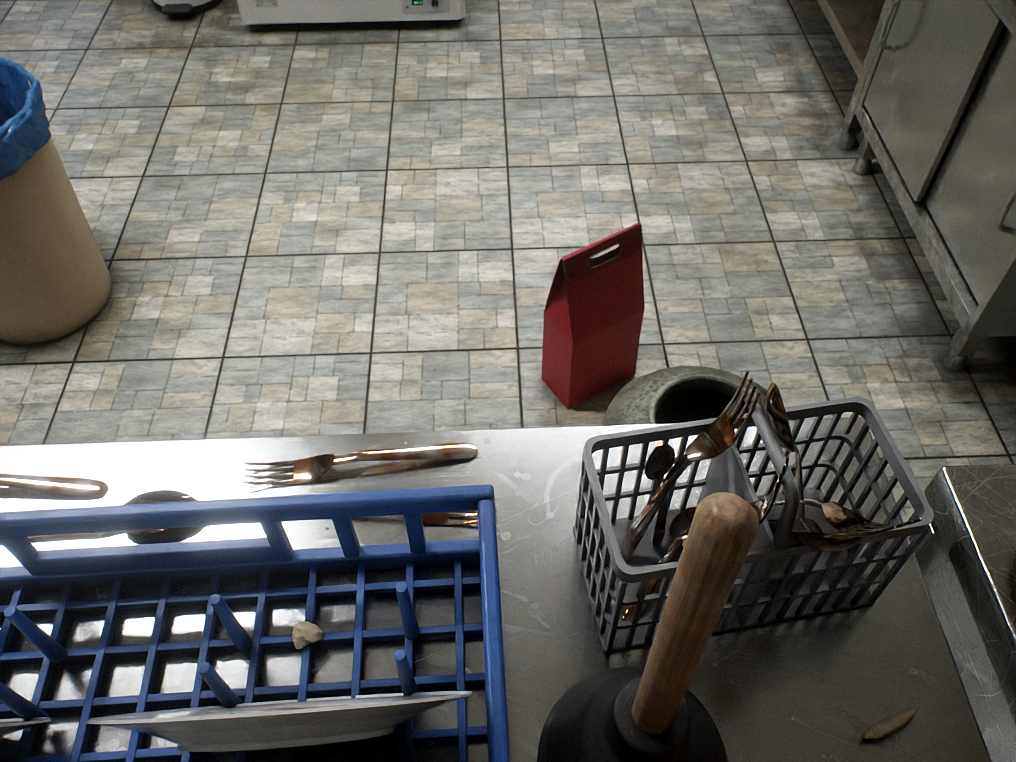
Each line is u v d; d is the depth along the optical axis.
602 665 0.610
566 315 1.660
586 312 1.642
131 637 0.624
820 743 0.577
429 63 2.689
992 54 1.680
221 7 2.911
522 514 0.688
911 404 1.839
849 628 0.628
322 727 0.423
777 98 2.566
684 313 2.009
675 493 0.700
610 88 2.601
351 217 2.225
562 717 0.542
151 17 2.869
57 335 1.942
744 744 0.576
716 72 2.659
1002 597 0.600
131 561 0.622
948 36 1.796
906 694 0.597
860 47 2.306
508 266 2.109
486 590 0.540
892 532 0.540
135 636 0.624
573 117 2.505
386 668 0.609
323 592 0.634
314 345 1.946
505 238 2.174
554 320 1.696
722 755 0.536
